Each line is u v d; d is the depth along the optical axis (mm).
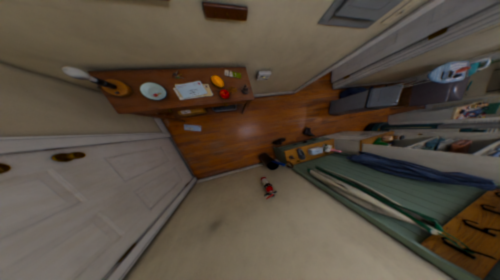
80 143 562
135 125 939
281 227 667
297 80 1221
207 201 1060
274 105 1681
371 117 2439
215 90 728
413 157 979
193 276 506
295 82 1275
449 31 865
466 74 1553
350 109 1646
